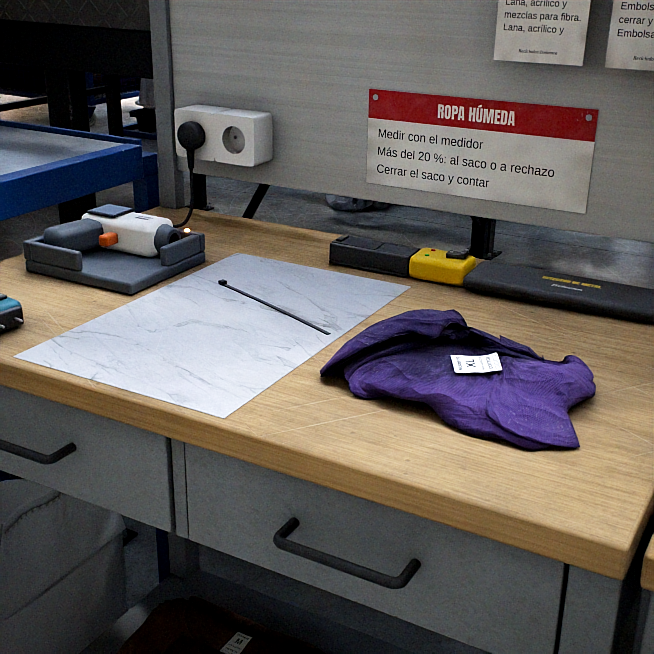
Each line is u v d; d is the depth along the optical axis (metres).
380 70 1.215
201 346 0.966
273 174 1.350
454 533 0.765
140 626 1.477
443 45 1.163
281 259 1.234
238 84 1.329
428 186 1.234
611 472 0.749
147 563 2.055
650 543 0.663
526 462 0.761
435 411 0.824
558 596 0.735
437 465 0.754
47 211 4.656
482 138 1.176
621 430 0.813
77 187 1.327
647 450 0.782
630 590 0.815
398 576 0.772
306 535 0.847
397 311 1.067
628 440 0.797
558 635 0.758
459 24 1.145
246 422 0.817
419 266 1.152
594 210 1.138
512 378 0.830
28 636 1.500
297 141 1.312
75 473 0.982
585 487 0.727
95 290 1.117
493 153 1.175
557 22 1.058
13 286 1.125
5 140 1.485
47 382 0.906
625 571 0.666
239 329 1.010
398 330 0.872
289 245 1.291
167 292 1.112
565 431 0.790
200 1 1.315
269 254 1.253
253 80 1.315
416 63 1.188
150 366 0.920
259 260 1.227
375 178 1.269
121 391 0.870
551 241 4.305
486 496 0.713
